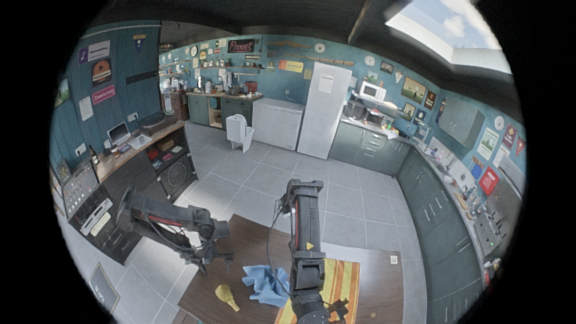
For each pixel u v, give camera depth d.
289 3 1.115
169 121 1.207
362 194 2.115
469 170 0.939
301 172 2.393
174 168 1.388
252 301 0.348
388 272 0.452
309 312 0.150
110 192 0.533
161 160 1.287
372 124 2.385
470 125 0.833
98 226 0.336
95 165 0.476
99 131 0.562
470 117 0.821
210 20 1.433
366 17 0.795
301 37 2.189
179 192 1.547
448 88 1.400
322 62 2.373
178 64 3.059
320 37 2.067
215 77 3.075
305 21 1.709
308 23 1.785
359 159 2.603
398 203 1.983
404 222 1.633
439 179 1.265
